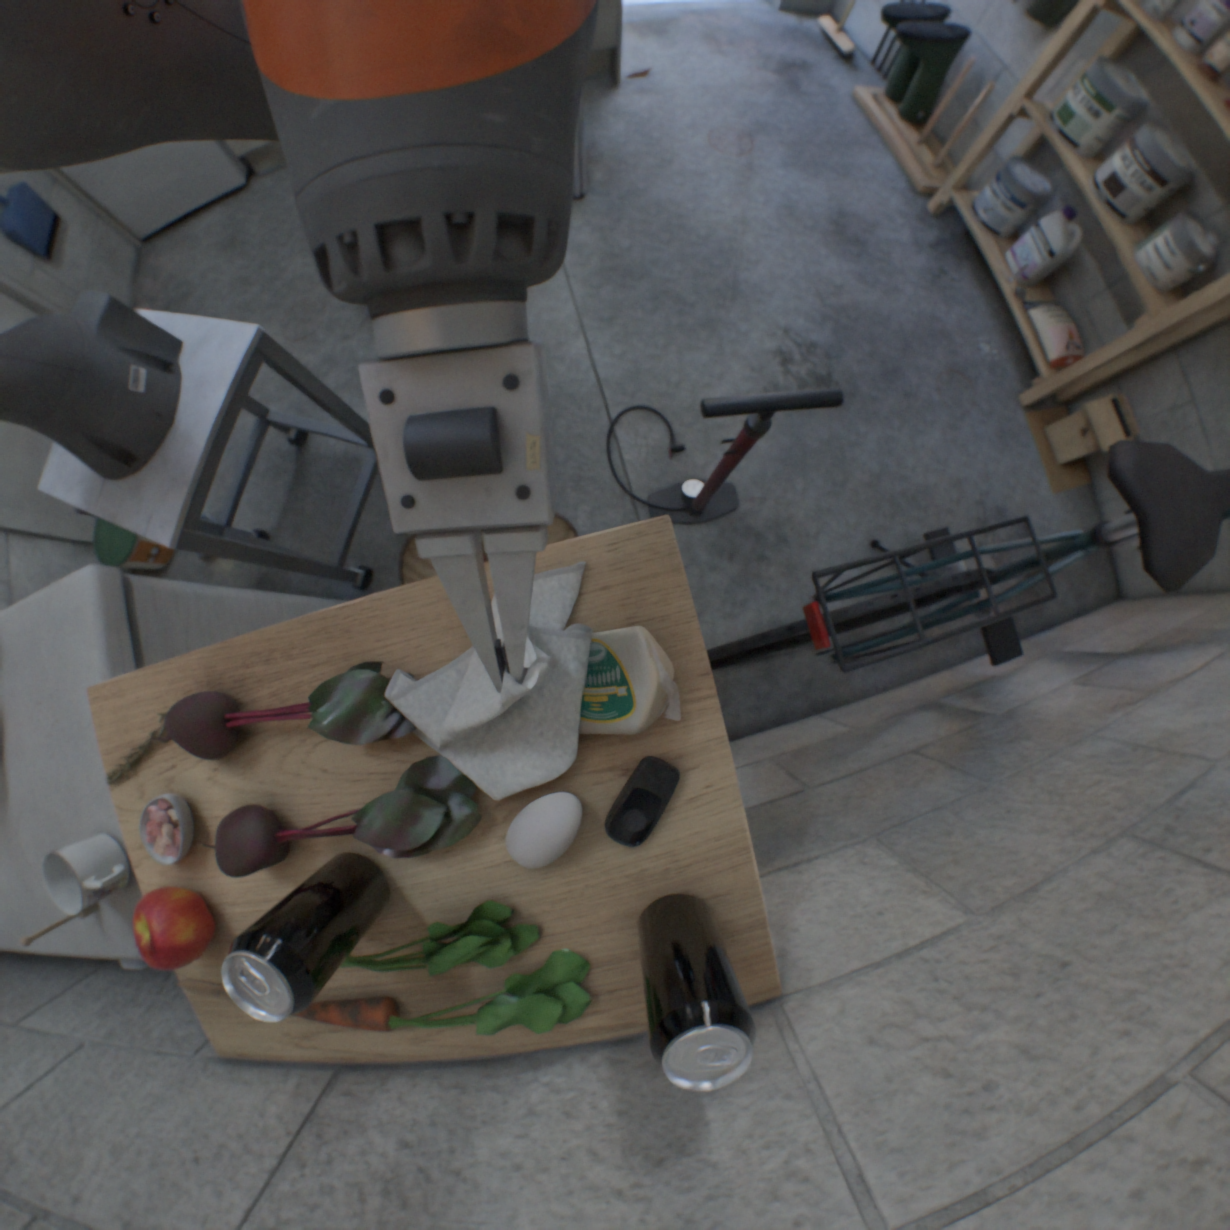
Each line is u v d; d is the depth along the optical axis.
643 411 1.296
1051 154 0.933
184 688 0.375
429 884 0.370
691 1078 0.221
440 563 0.220
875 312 1.310
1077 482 1.292
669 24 1.361
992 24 0.827
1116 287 0.954
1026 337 1.177
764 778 0.934
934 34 0.891
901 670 1.274
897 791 0.691
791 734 1.163
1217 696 0.495
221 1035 0.362
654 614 0.378
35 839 0.417
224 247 1.322
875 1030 0.295
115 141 0.109
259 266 1.317
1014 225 1.108
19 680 0.424
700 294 1.309
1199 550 0.312
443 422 0.169
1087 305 1.077
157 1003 0.457
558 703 0.350
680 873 0.371
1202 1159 0.092
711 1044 0.222
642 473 1.290
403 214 0.111
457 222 0.117
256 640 0.377
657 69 1.348
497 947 0.349
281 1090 0.324
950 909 0.397
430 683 0.360
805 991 0.369
